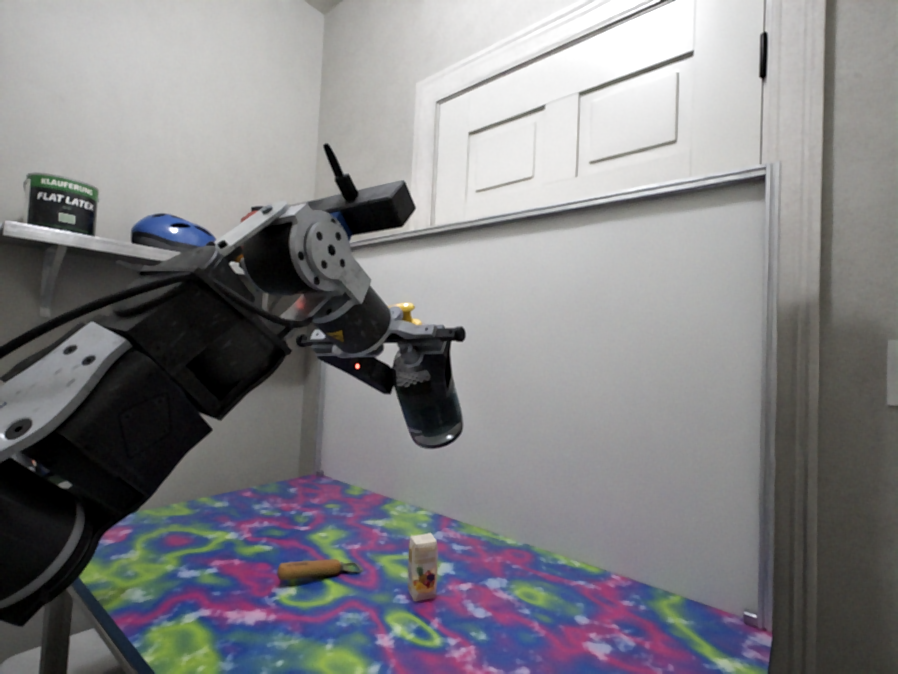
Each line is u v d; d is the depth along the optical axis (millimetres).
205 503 1202
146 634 660
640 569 880
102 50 1422
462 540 1037
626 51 1119
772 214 768
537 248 1060
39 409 197
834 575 814
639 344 905
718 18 990
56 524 214
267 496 1279
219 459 1702
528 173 1287
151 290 228
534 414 1040
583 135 1192
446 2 1535
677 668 638
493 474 1099
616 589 848
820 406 839
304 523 1095
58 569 217
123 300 247
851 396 812
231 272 265
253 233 284
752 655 675
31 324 1302
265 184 1828
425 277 1276
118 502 238
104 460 213
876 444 788
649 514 875
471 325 1166
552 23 1241
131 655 638
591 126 1171
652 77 1085
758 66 936
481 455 1124
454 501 1167
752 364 786
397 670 607
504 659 639
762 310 782
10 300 1269
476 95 1426
